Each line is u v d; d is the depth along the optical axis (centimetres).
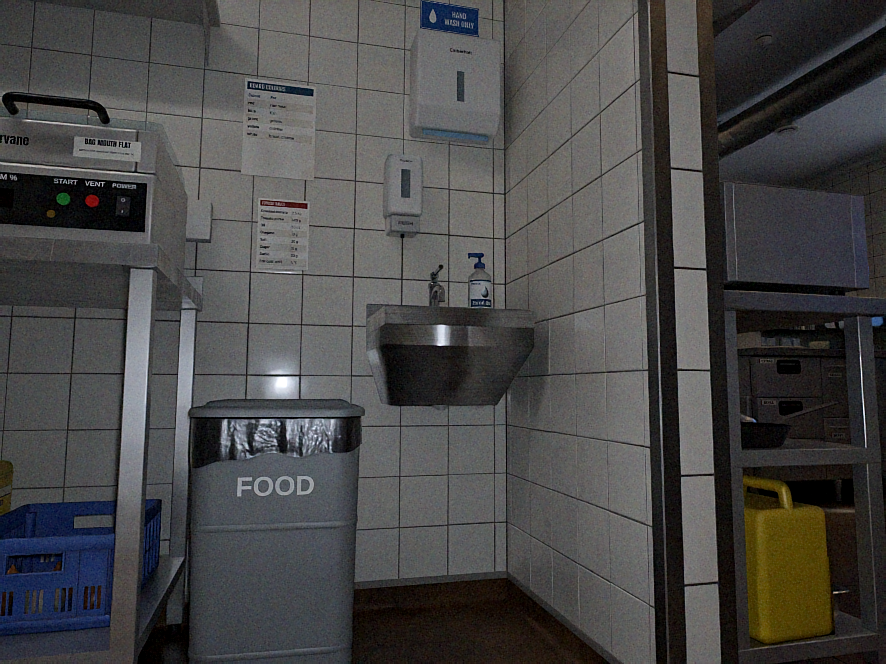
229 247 184.6
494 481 198.5
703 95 129.5
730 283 135.4
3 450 165.1
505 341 165.5
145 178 126.8
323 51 197.6
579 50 158.4
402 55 204.2
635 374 129.1
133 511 110.9
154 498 173.2
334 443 129.6
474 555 194.4
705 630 118.2
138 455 112.0
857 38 396.5
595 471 144.1
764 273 134.4
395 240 197.6
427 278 199.1
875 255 587.9
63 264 112.0
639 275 128.9
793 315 141.7
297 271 189.0
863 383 140.6
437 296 191.1
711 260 126.2
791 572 131.6
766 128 461.4
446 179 204.0
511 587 192.5
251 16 192.8
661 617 117.7
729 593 120.0
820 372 365.6
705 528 120.2
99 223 123.6
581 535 149.7
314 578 127.1
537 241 180.9
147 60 183.8
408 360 162.4
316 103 195.4
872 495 138.3
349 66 199.3
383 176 198.6
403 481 191.0
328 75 197.2
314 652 125.8
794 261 136.7
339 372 189.3
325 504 128.6
